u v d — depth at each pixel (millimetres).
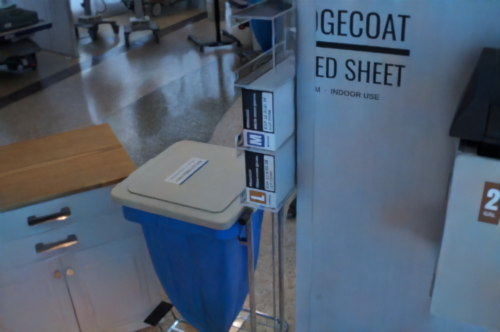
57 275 2088
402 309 1223
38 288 2103
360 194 1140
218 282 1783
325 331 1363
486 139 799
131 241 2207
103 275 2214
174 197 1697
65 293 2168
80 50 7035
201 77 5689
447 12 899
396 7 936
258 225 1927
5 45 5946
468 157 808
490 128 794
